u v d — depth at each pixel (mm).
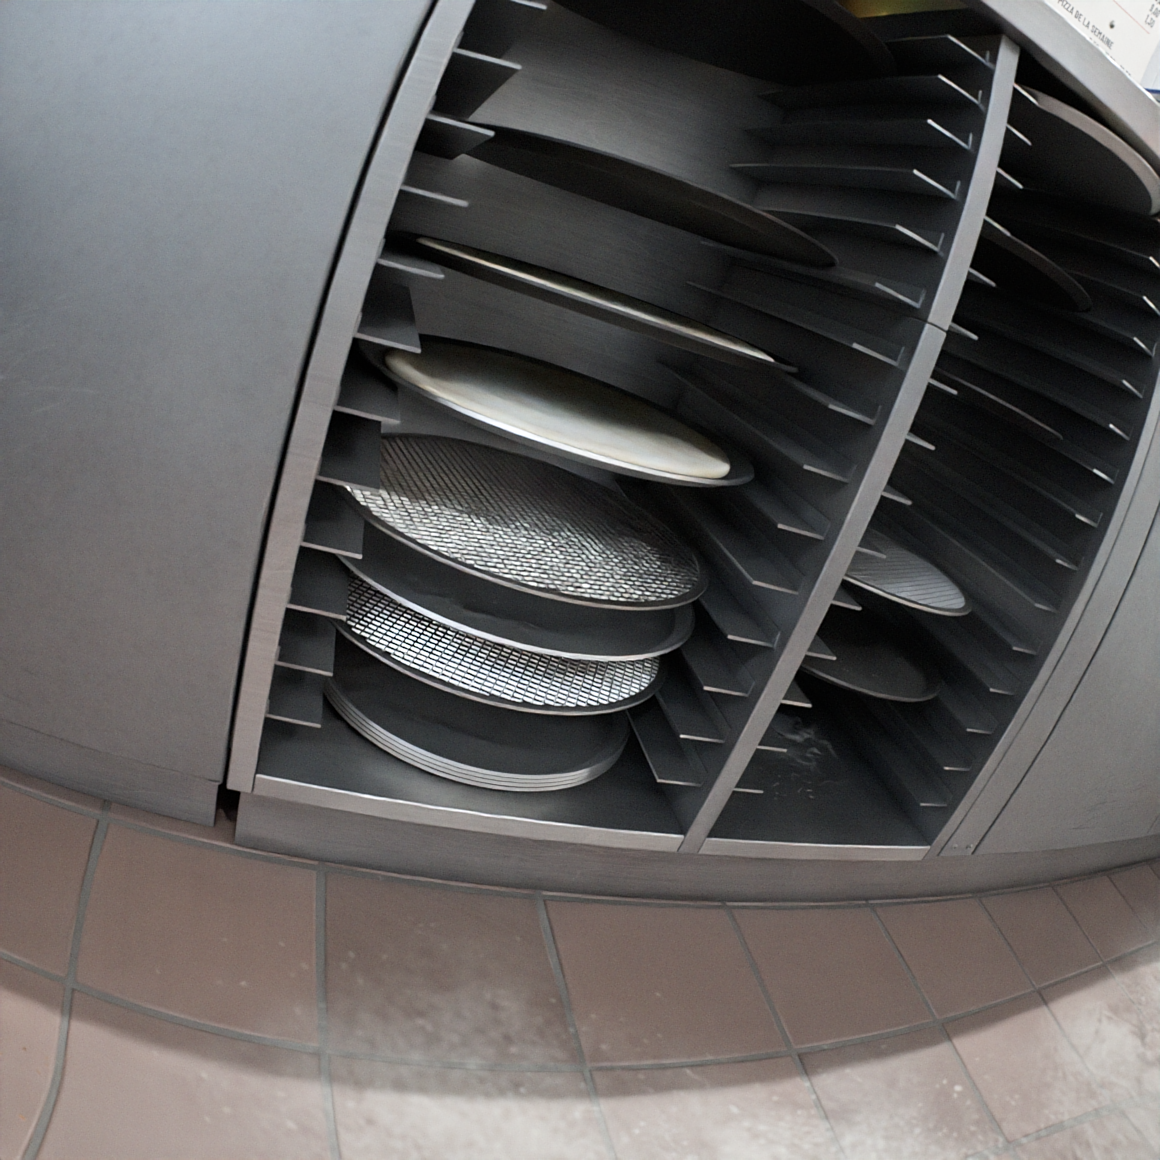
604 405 715
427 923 669
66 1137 324
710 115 742
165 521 465
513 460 866
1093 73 404
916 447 913
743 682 630
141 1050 422
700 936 753
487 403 567
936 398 890
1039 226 688
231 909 599
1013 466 751
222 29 343
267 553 487
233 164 386
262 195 398
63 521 450
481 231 759
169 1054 433
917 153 524
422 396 538
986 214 776
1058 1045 642
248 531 479
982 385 815
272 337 434
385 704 668
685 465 580
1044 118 472
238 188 393
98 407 427
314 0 348
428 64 382
